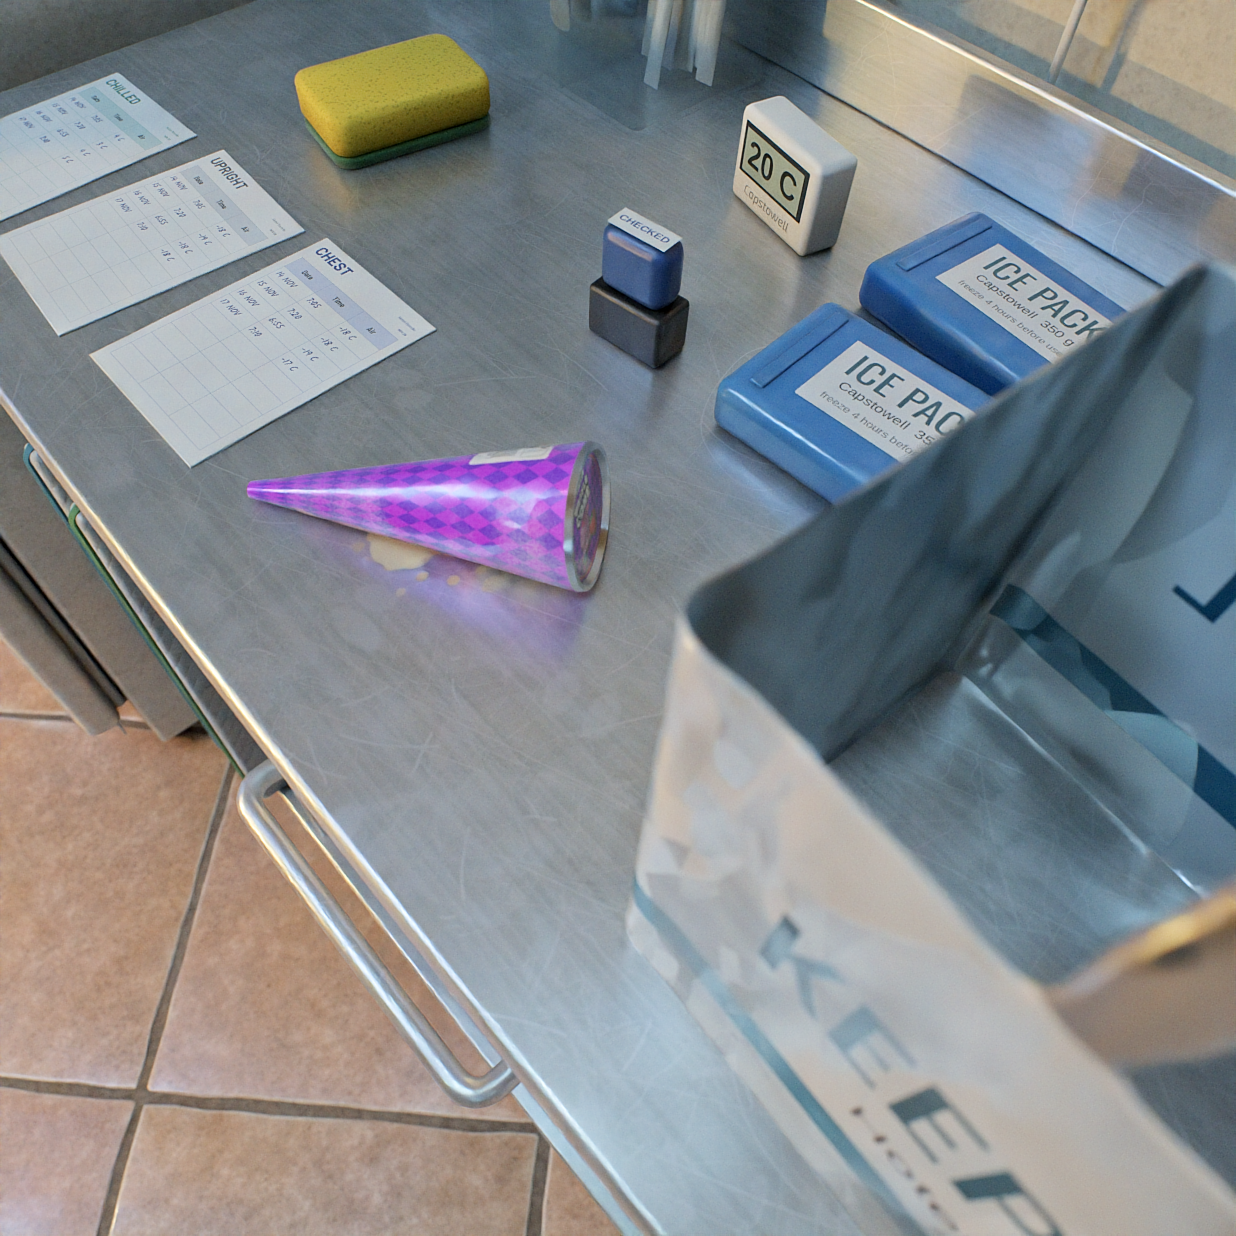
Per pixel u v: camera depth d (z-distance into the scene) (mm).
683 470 459
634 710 389
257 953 1159
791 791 174
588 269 536
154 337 493
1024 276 500
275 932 1174
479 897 347
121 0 667
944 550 268
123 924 1171
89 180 564
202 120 603
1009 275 500
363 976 417
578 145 601
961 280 496
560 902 347
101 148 582
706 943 268
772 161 529
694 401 484
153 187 562
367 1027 1119
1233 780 317
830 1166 285
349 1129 1061
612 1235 1016
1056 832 367
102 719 1141
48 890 1190
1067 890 355
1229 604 285
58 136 588
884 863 159
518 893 348
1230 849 333
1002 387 470
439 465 402
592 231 554
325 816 362
